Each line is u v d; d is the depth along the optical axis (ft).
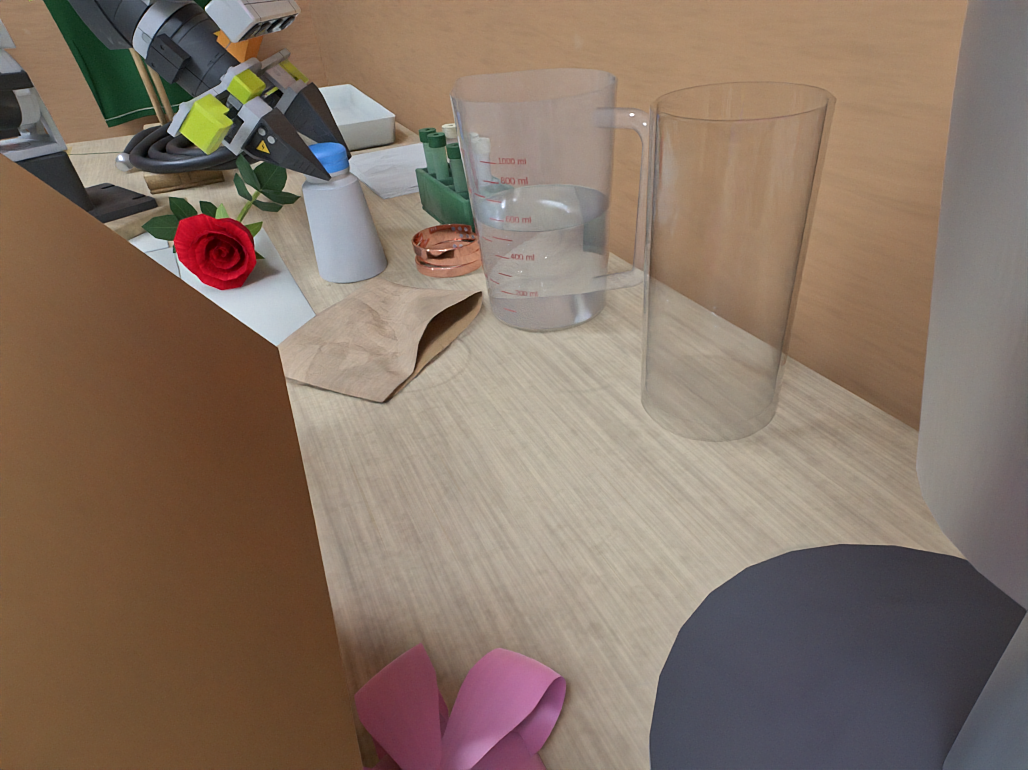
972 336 0.352
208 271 1.840
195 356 0.586
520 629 0.882
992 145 0.307
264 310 1.741
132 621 0.319
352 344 1.513
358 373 1.415
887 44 1.067
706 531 0.999
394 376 1.417
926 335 1.166
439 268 1.845
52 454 0.359
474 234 1.982
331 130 1.791
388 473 1.167
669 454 1.151
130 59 4.646
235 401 0.582
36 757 0.247
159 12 1.525
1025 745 0.552
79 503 0.348
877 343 1.264
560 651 0.851
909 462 1.094
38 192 0.587
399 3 3.155
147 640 0.317
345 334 1.549
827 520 1.002
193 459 0.462
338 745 0.368
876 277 1.220
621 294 1.687
